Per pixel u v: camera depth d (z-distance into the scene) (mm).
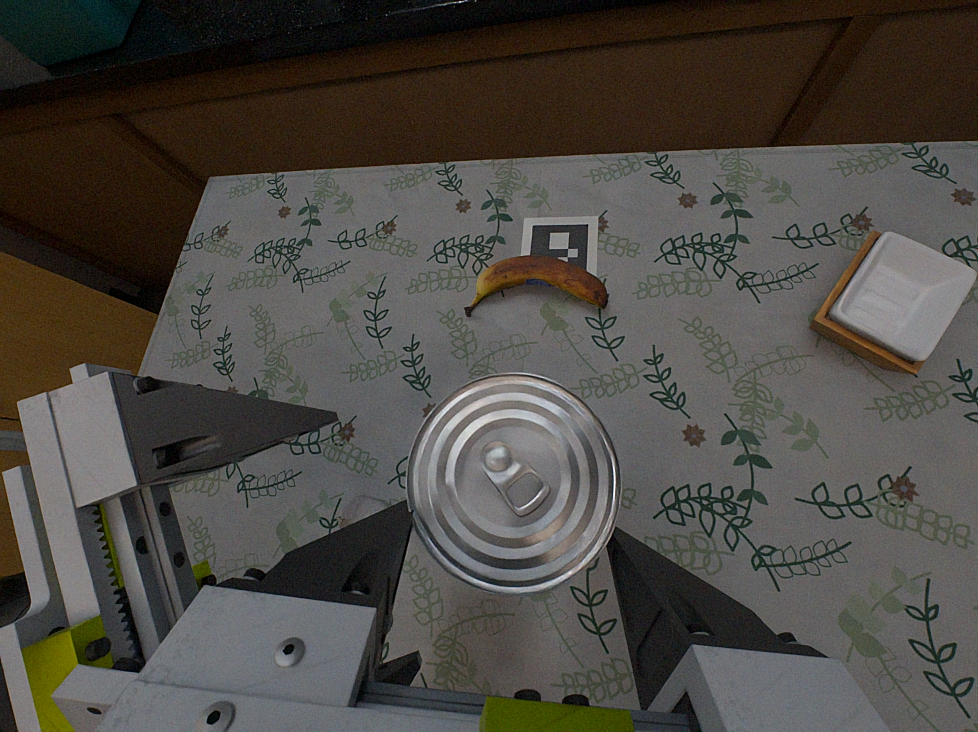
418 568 414
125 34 617
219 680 75
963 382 368
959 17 489
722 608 116
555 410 159
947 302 350
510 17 500
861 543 348
